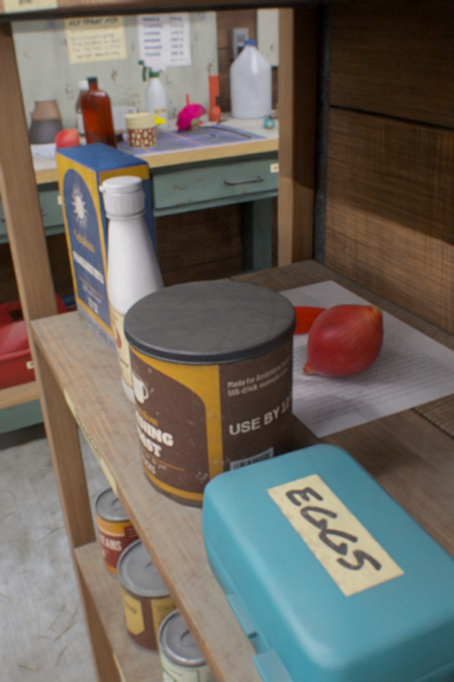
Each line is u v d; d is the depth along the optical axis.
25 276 0.784
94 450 0.585
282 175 0.914
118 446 0.568
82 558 0.962
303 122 0.868
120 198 0.548
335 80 0.825
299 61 0.830
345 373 0.631
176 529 0.475
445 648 0.322
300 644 0.307
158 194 1.986
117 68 2.338
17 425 2.093
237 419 0.458
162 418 0.468
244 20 2.493
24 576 1.664
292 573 0.342
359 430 0.576
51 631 1.511
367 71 0.766
